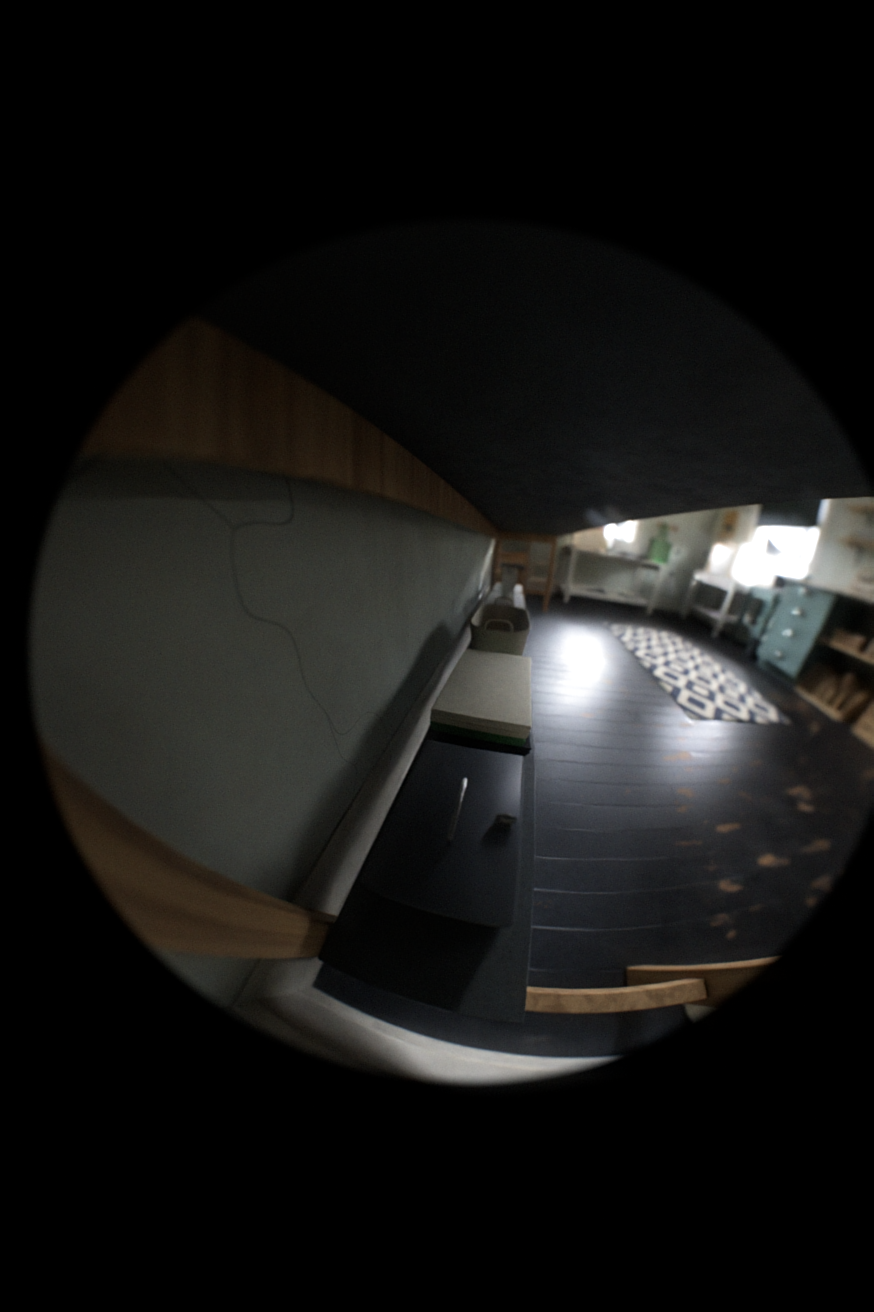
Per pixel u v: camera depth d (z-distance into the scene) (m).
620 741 0.782
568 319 0.063
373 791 0.456
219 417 0.067
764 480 0.146
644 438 0.175
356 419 0.174
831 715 0.669
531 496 0.581
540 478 0.407
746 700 0.938
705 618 2.685
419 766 0.342
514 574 1.139
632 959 0.205
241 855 0.160
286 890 0.209
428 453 0.305
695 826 0.431
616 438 0.194
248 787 0.189
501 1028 0.137
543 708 0.981
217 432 0.070
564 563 3.188
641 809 0.521
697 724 0.821
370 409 0.169
